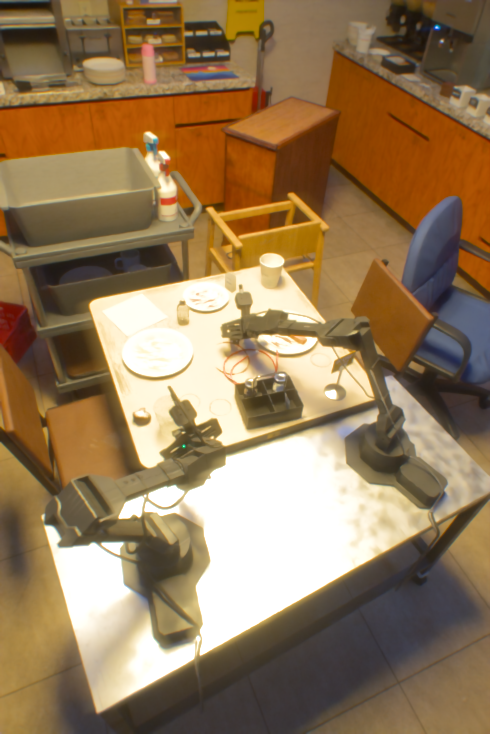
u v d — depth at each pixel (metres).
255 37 3.489
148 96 2.949
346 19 3.705
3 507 2.004
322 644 1.730
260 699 1.608
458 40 3.043
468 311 2.206
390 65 3.305
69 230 1.792
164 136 3.102
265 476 1.364
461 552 1.992
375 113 3.578
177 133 3.121
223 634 1.086
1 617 1.727
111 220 1.827
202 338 1.666
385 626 1.783
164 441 1.373
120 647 1.057
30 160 1.900
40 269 1.976
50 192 1.995
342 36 3.781
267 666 1.674
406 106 3.282
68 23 2.923
